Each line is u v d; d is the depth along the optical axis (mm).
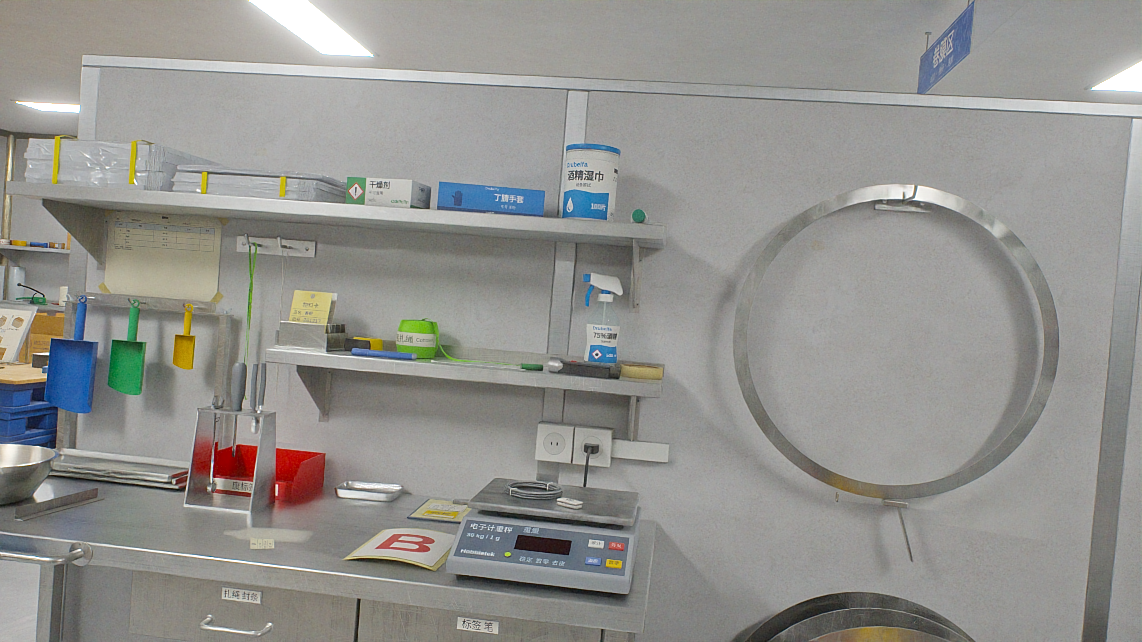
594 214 1799
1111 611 1860
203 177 1844
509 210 1835
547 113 1995
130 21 3924
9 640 2907
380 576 1442
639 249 1969
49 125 7082
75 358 2082
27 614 3133
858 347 1917
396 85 2038
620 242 1869
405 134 2037
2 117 6869
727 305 1951
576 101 1985
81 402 2080
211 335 2104
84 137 2137
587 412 1993
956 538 1897
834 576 1930
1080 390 1861
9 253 7548
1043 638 1878
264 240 2078
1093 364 1857
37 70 5081
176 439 2119
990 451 1886
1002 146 1874
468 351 2022
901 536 1911
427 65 4275
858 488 1857
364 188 1820
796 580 1941
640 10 3247
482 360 2018
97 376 2143
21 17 4000
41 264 7637
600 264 1985
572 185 1810
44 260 7633
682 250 1961
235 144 2089
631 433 1923
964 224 1886
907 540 1848
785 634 1777
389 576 1445
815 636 1769
